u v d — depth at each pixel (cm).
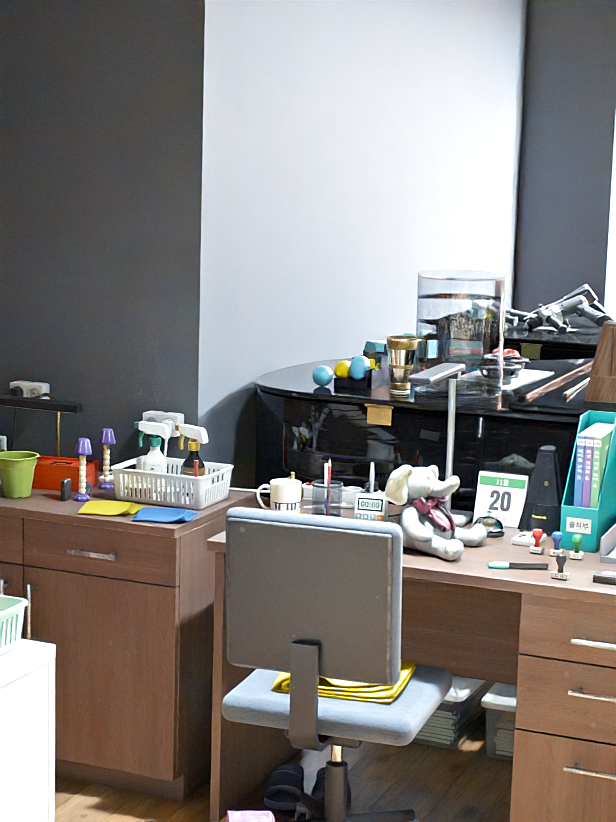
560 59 731.6
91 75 454.0
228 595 355.6
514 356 492.5
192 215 448.1
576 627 366.9
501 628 430.2
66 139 459.9
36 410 476.4
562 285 745.7
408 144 600.4
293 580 349.5
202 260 450.0
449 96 640.4
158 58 445.3
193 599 417.5
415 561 382.8
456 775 446.5
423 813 420.5
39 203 466.2
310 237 520.9
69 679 423.9
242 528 350.5
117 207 456.7
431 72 617.5
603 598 361.4
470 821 416.4
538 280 749.7
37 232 467.8
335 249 541.9
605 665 365.5
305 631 351.4
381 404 446.0
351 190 550.8
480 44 672.4
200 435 434.1
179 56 442.8
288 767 442.2
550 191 741.7
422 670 388.0
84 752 425.3
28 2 458.4
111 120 453.6
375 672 348.3
